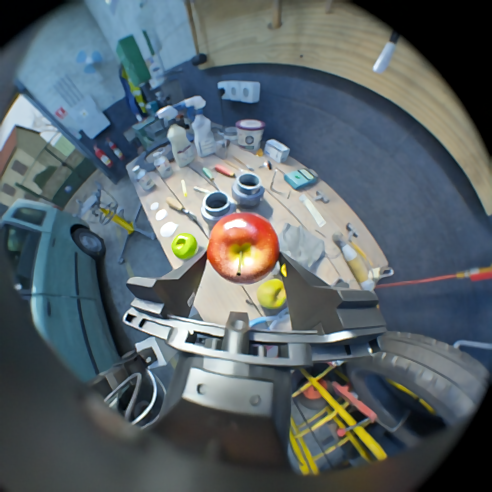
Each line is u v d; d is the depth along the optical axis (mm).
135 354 267
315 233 296
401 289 176
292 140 309
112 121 1022
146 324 76
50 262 680
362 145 122
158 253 1405
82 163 2158
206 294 326
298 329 70
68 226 1018
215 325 65
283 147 314
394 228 157
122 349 1264
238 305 305
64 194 2431
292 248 302
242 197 299
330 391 498
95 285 1165
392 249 185
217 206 346
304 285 66
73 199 2759
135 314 79
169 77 340
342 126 131
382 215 181
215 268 117
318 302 51
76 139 888
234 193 308
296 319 74
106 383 149
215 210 275
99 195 807
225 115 438
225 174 392
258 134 325
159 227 402
